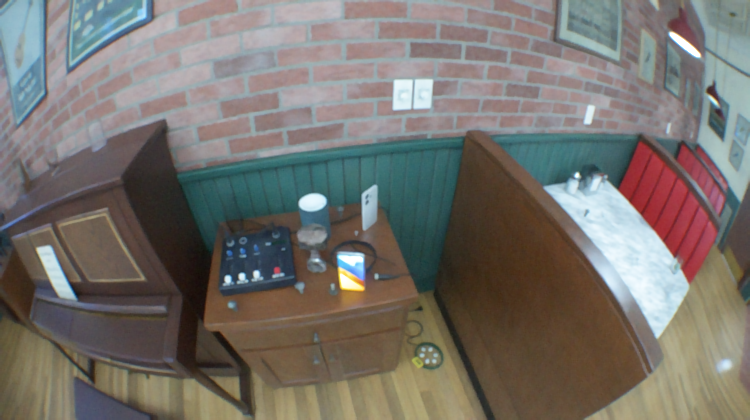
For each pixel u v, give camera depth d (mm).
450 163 1298
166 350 678
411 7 867
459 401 1270
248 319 817
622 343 462
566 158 1471
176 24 686
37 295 538
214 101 904
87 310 698
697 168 1594
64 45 411
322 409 1244
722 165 1498
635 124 1490
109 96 720
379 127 1130
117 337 665
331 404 1271
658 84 1311
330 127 1083
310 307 868
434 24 919
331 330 944
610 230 1191
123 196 598
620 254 1057
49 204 458
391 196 1330
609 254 1065
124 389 1012
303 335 929
